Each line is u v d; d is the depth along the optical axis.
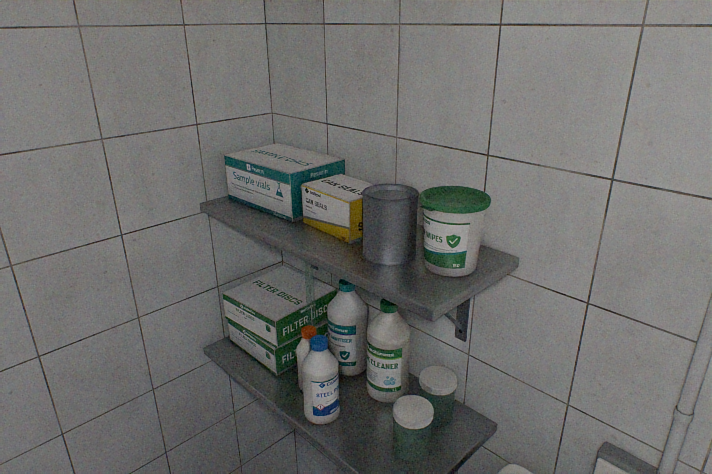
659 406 0.761
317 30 1.049
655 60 0.639
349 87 1.030
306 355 1.044
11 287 0.941
